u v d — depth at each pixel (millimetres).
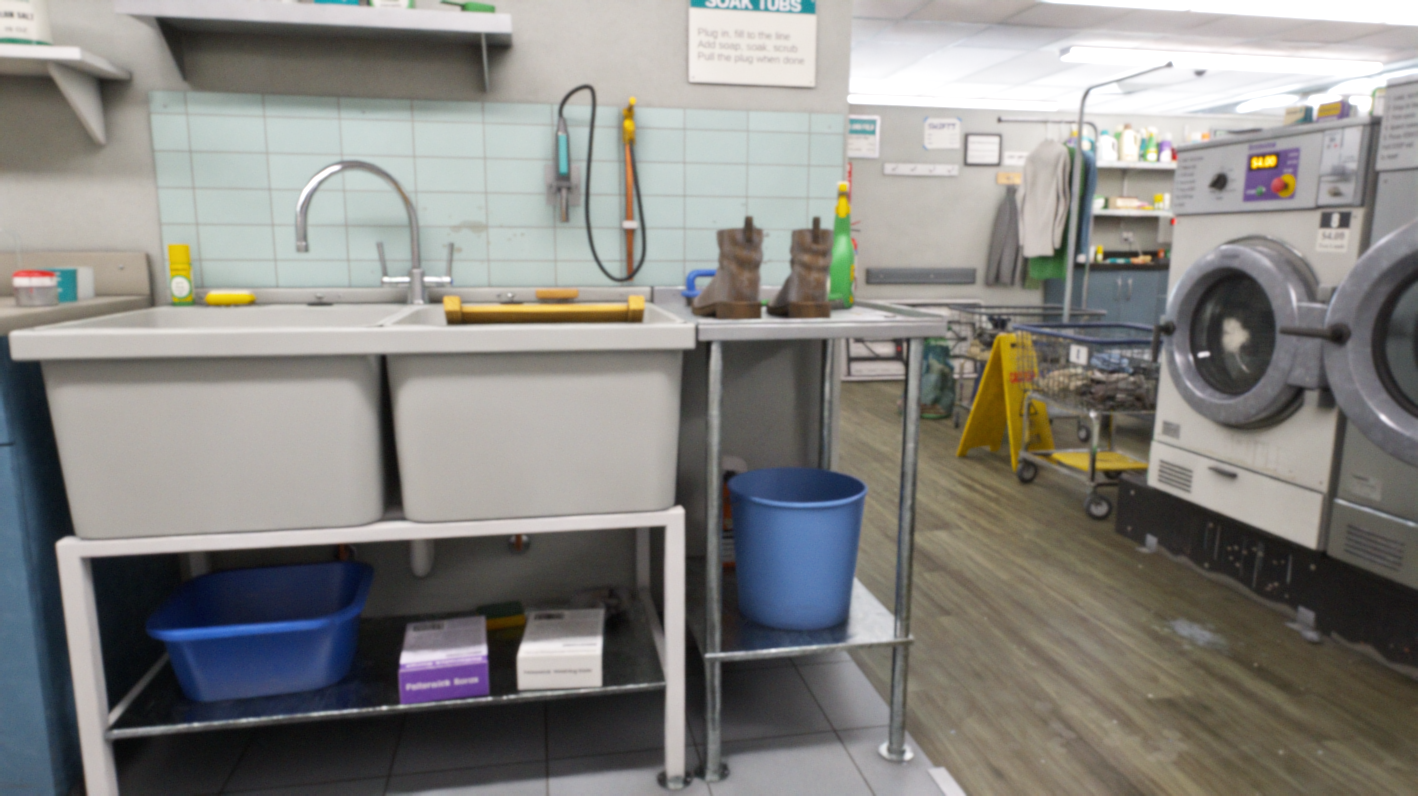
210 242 1892
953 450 4467
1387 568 2121
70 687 1520
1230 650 2259
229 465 1430
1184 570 2819
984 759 1773
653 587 2220
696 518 2210
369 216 1943
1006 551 2987
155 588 1863
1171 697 2021
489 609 1900
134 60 1814
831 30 2069
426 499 1502
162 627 1527
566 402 1511
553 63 1967
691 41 2007
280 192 1901
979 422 4295
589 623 1758
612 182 2028
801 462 2238
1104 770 1737
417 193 1953
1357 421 1987
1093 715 1942
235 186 1883
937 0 4877
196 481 1425
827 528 1719
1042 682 2088
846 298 1898
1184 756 1787
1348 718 1935
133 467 1403
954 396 5347
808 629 1766
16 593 1404
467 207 1978
